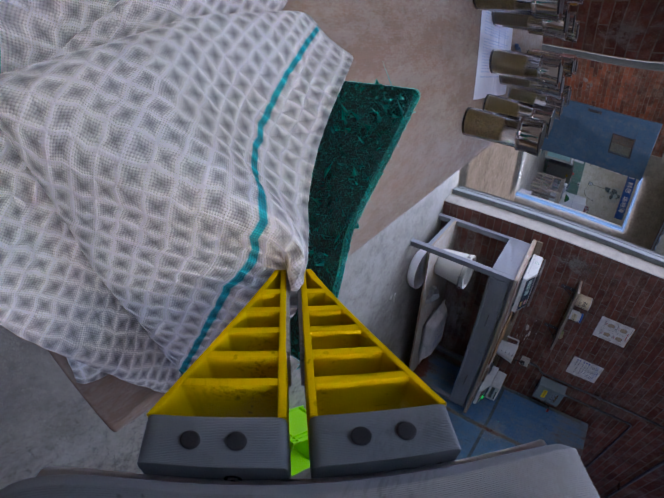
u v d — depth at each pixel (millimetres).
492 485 53
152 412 69
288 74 165
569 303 2478
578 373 2642
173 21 126
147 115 100
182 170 103
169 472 62
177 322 152
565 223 2460
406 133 358
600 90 4257
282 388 80
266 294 116
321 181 167
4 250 102
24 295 112
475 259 2672
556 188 9281
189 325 155
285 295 115
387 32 274
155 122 101
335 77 180
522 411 2966
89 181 95
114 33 108
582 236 2357
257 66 151
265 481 65
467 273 2737
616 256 2130
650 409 2284
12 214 102
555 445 62
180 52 116
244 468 62
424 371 3469
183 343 164
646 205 4466
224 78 136
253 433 68
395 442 68
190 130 111
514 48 609
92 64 92
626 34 1505
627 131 4129
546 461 56
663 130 3898
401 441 69
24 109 79
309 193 167
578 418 2808
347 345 104
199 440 65
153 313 145
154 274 131
